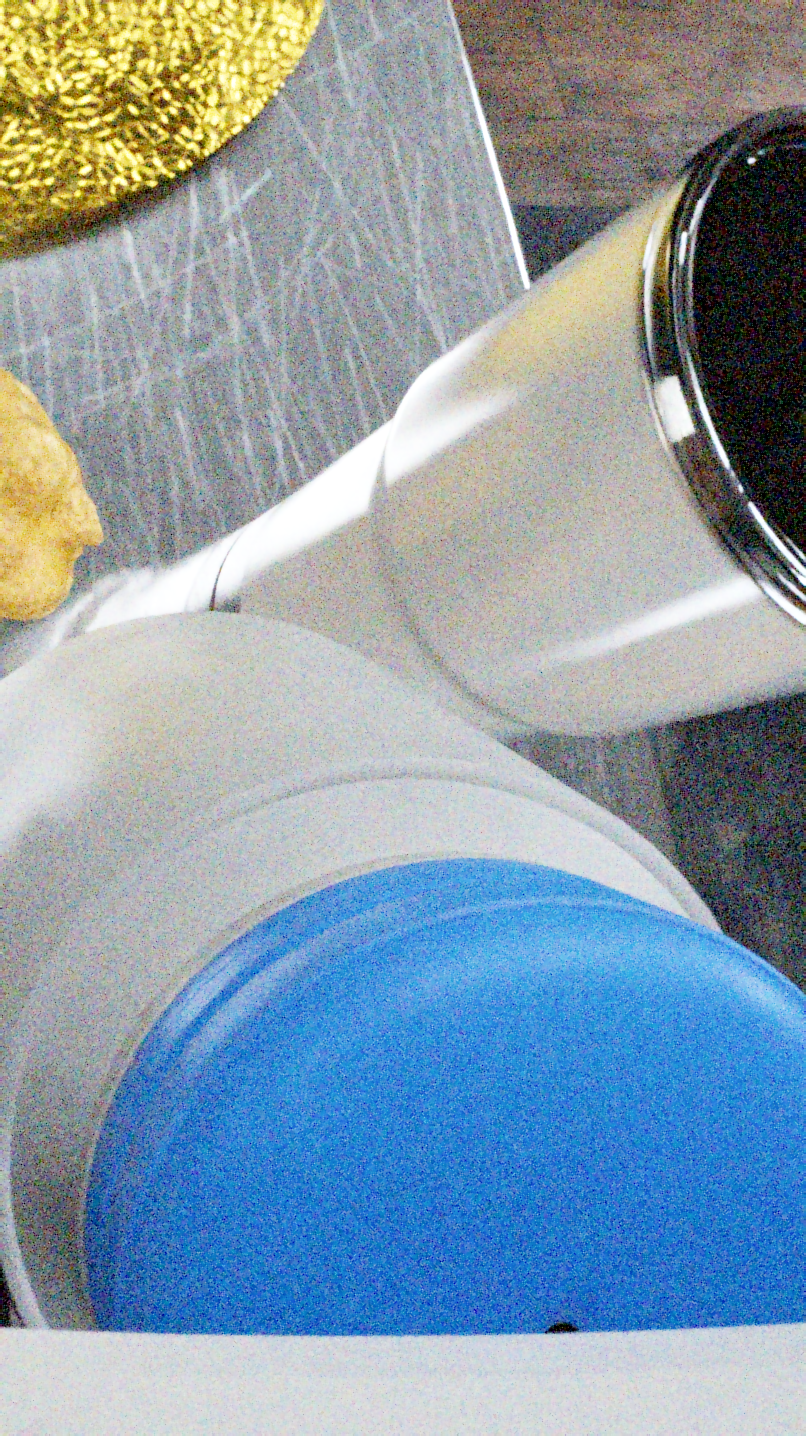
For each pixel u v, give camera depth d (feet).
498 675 1.242
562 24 5.844
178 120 1.594
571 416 1.061
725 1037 0.275
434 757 0.358
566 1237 0.269
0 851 0.427
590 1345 0.194
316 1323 0.262
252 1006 0.275
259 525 1.560
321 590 1.390
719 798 5.547
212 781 0.362
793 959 5.578
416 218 1.745
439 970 0.268
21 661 1.489
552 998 0.269
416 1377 0.183
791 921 5.594
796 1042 0.281
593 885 0.305
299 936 0.295
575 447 1.062
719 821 5.528
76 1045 0.339
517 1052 0.267
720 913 5.474
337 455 1.659
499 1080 0.266
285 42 1.662
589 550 1.085
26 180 1.516
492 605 1.189
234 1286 0.261
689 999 0.275
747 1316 0.277
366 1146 0.263
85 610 1.522
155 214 1.615
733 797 5.570
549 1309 0.269
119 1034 0.335
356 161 1.725
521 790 0.361
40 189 1.520
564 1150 0.268
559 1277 0.269
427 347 1.724
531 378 1.101
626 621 1.105
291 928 0.299
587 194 5.749
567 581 1.117
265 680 0.452
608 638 1.131
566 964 0.271
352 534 1.343
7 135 1.514
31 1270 0.344
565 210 5.677
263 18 1.656
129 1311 0.266
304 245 1.681
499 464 1.133
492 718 1.349
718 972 0.279
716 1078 0.274
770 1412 0.172
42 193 1.521
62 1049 0.340
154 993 0.335
